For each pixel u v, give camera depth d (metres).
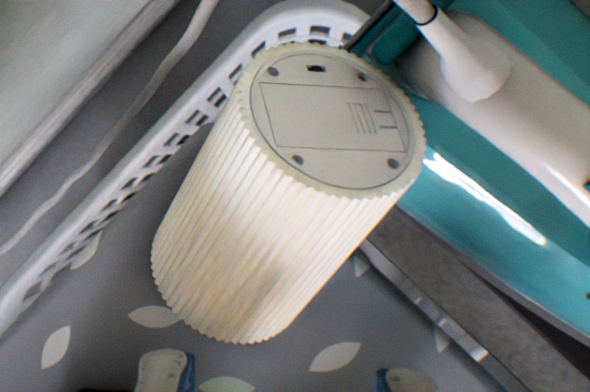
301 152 0.364
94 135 1.415
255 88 0.378
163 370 0.236
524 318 0.472
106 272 0.516
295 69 0.389
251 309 0.423
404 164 0.368
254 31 1.101
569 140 0.331
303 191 0.356
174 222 0.440
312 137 0.369
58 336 0.524
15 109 1.067
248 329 0.441
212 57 1.369
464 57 0.340
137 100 0.656
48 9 0.815
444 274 0.484
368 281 0.484
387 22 0.449
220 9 1.363
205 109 1.221
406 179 0.364
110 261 0.515
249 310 0.424
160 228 0.462
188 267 0.430
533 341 0.475
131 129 1.401
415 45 0.376
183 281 0.437
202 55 1.372
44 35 0.884
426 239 0.485
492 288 0.475
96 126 1.414
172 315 0.508
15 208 1.449
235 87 0.384
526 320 0.472
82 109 1.418
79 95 1.312
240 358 0.500
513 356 0.478
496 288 0.474
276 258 0.391
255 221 0.381
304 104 0.378
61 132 1.427
